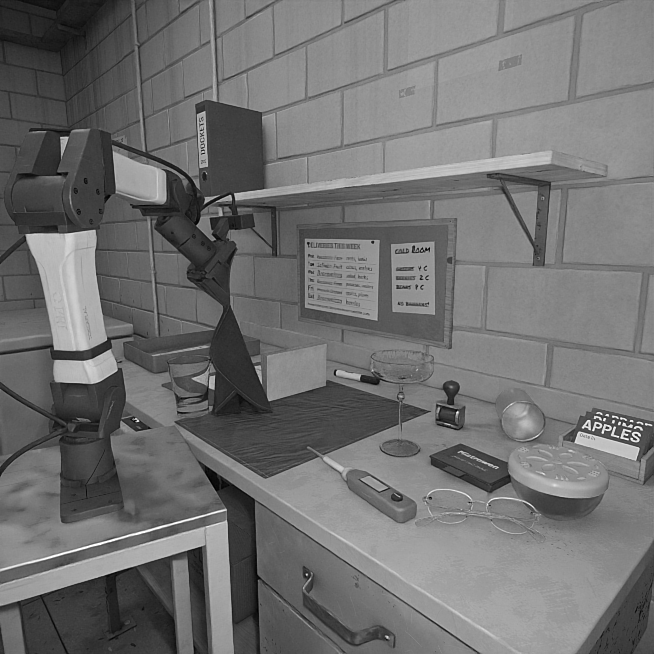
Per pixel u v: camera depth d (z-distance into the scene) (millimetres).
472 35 1003
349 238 1316
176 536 578
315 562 655
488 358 1072
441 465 750
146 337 2526
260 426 930
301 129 1427
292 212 1509
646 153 807
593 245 884
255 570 1314
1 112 2768
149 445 790
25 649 797
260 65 1537
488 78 989
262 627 789
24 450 597
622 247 850
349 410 1015
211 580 608
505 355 1041
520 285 996
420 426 929
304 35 1367
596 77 846
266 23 1482
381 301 1260
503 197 999
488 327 1062
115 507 597
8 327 2304
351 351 1364
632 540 575
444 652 505
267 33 1485
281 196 1199
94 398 631
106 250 2807
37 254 589
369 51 1205
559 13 877
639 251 832
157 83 2062
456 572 522
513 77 952
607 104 840
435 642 512
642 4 785
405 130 1156
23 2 2769
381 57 1181
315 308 1459
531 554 551
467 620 458
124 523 573
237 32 1596
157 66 2041
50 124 2941
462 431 903
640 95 803
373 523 613
